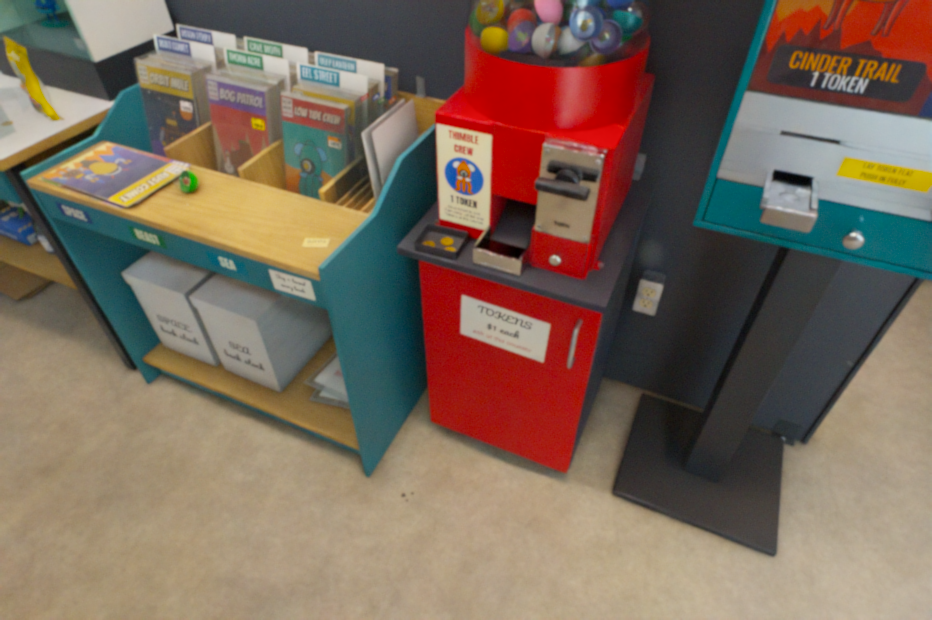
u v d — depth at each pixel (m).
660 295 1.492
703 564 1.418
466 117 0.999
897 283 1.274
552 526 1.485
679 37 1.143
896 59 0.718
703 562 1.421
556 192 0.935
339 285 1.147
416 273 1.479
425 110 1.470
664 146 1.292
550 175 0.969
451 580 1.388
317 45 1.501
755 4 1.060
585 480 1.578
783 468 1.607
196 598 1.360
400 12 1.350
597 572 1.403
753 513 1.489
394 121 1.245
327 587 1.377
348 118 1.334
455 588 1.375
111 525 1.488
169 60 1.466
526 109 0.944
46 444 1.660
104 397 1.779
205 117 1.486
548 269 1.095
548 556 1.430
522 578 1.392
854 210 0.842
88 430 1.694
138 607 1.347
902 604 1.356
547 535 1.468
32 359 1.890
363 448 1.488
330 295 1.127
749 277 1.410
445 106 1.028
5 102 1.511
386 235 1.269
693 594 1.368
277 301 1.518
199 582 1.386
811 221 0.760
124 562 1.421
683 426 1.679
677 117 1.241
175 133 1.510
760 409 1.661
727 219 0.929
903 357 1.902
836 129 0.786
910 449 1.653
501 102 0.959
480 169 1.051
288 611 1.339
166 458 1.627
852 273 1.300
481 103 0.995
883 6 0.691
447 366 1.437
